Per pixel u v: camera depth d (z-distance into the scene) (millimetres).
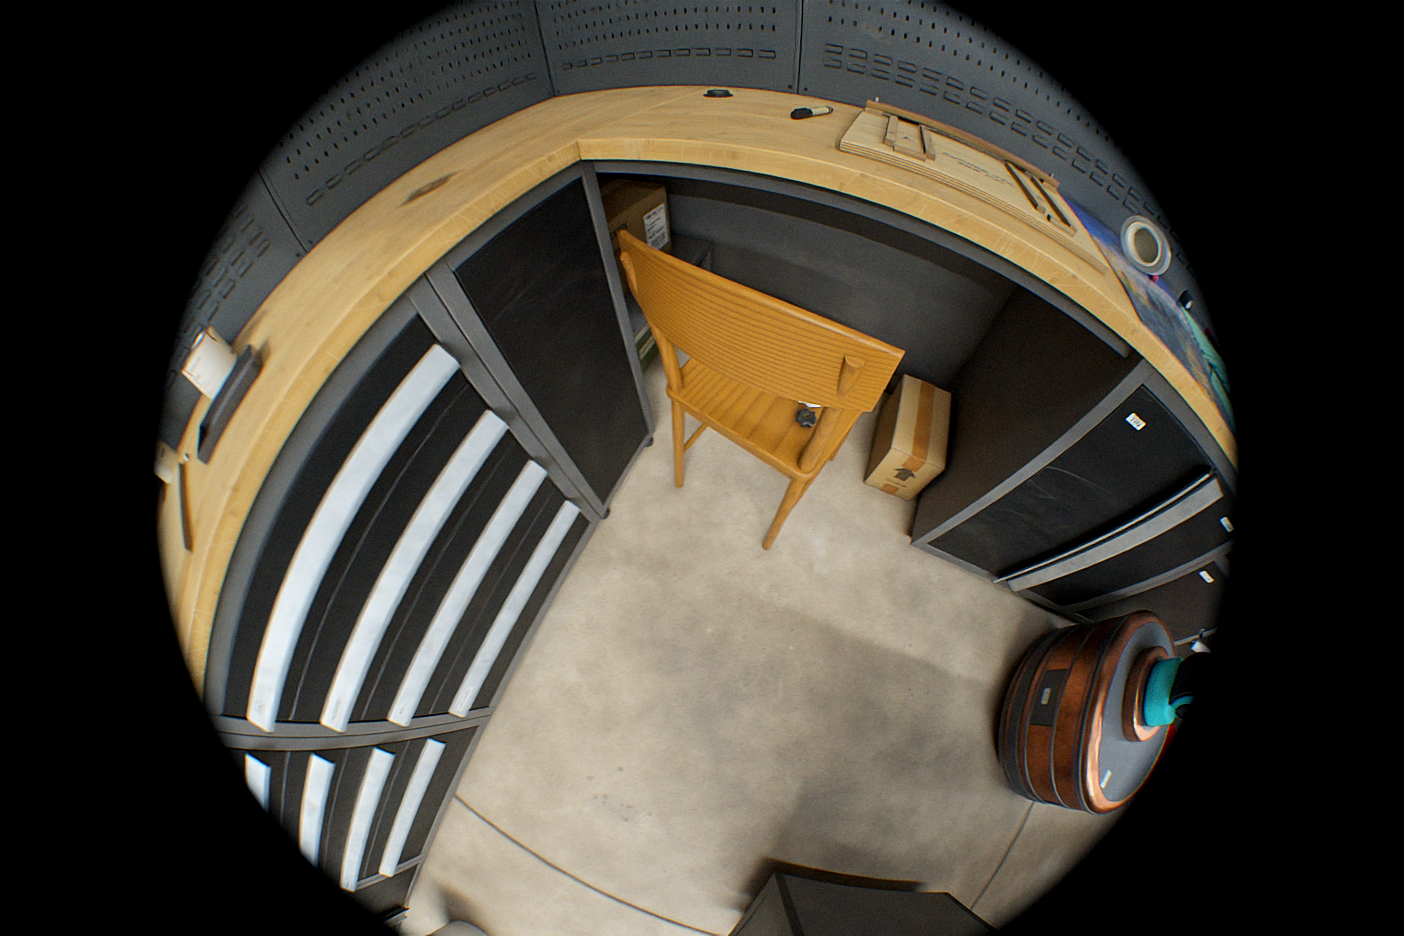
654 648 1000
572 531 966
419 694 525
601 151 410
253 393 233
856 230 857
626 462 1117
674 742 887
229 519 183
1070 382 444
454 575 589
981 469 730
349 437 328
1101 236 331
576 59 577
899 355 363
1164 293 287
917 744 827
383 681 463
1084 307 273
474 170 398
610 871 707
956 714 849
